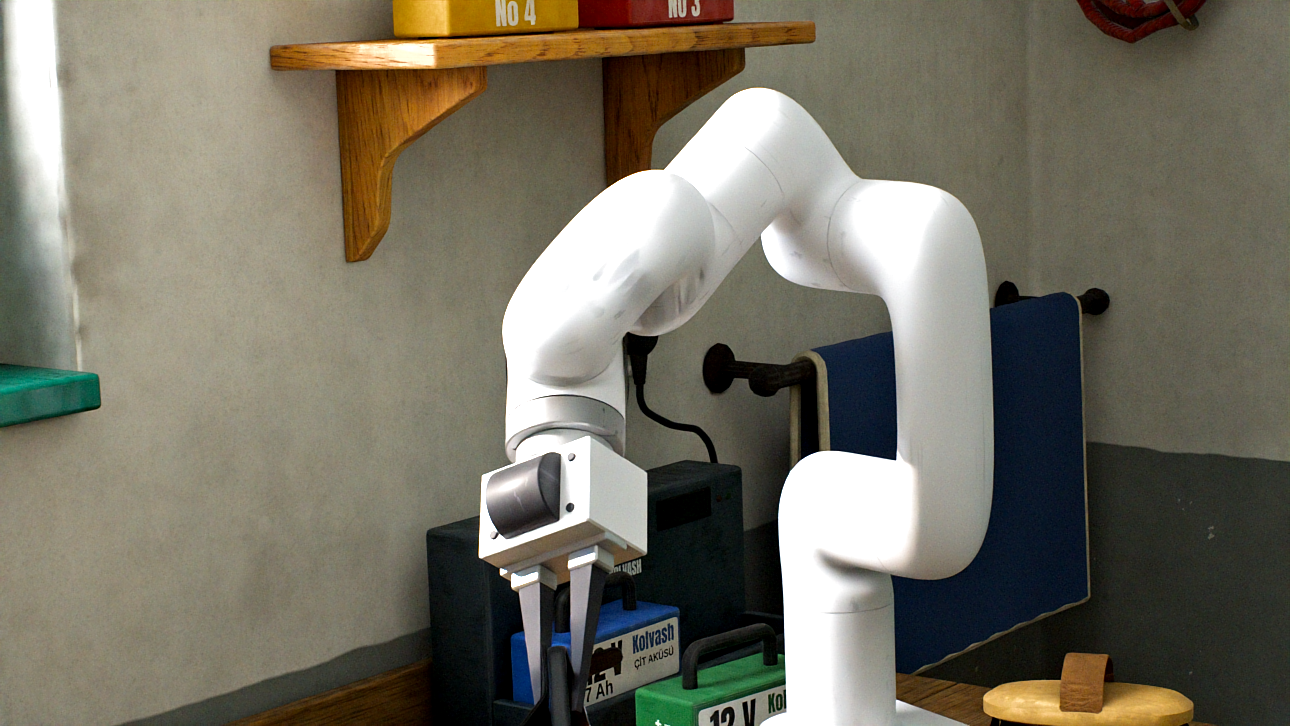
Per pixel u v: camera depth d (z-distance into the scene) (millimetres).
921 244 1706
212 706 2026
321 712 2076
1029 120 2956
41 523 1880
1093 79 2906
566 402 1629
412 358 2177
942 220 1711
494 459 2269
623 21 2183
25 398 1822
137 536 1953
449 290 2207
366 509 2146
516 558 1618
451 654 2148
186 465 1986
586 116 2335
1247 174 2806
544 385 1633
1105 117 2903
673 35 2133
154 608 1971
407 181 2156
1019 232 2958
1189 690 2942
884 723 1851
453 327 2214
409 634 2198
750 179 1719
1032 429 2786
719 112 1758
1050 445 2817
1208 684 2926
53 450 1883
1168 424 2909
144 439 1951
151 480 1959
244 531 2039
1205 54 2816
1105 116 2903
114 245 1914
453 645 2145
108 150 1904
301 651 2099
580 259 1628
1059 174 2950
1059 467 2837
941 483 1730
